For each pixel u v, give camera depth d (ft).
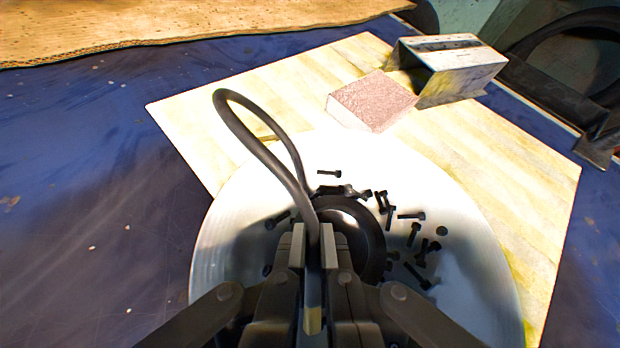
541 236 0.719
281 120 0.808
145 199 0.571
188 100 0.783
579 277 0.663
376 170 0.670
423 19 4.018
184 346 0.187
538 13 4.544
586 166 0.976
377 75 0.929
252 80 0.905
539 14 4.539
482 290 0.498
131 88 0.772
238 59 0.972
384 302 0.234
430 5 4.038
